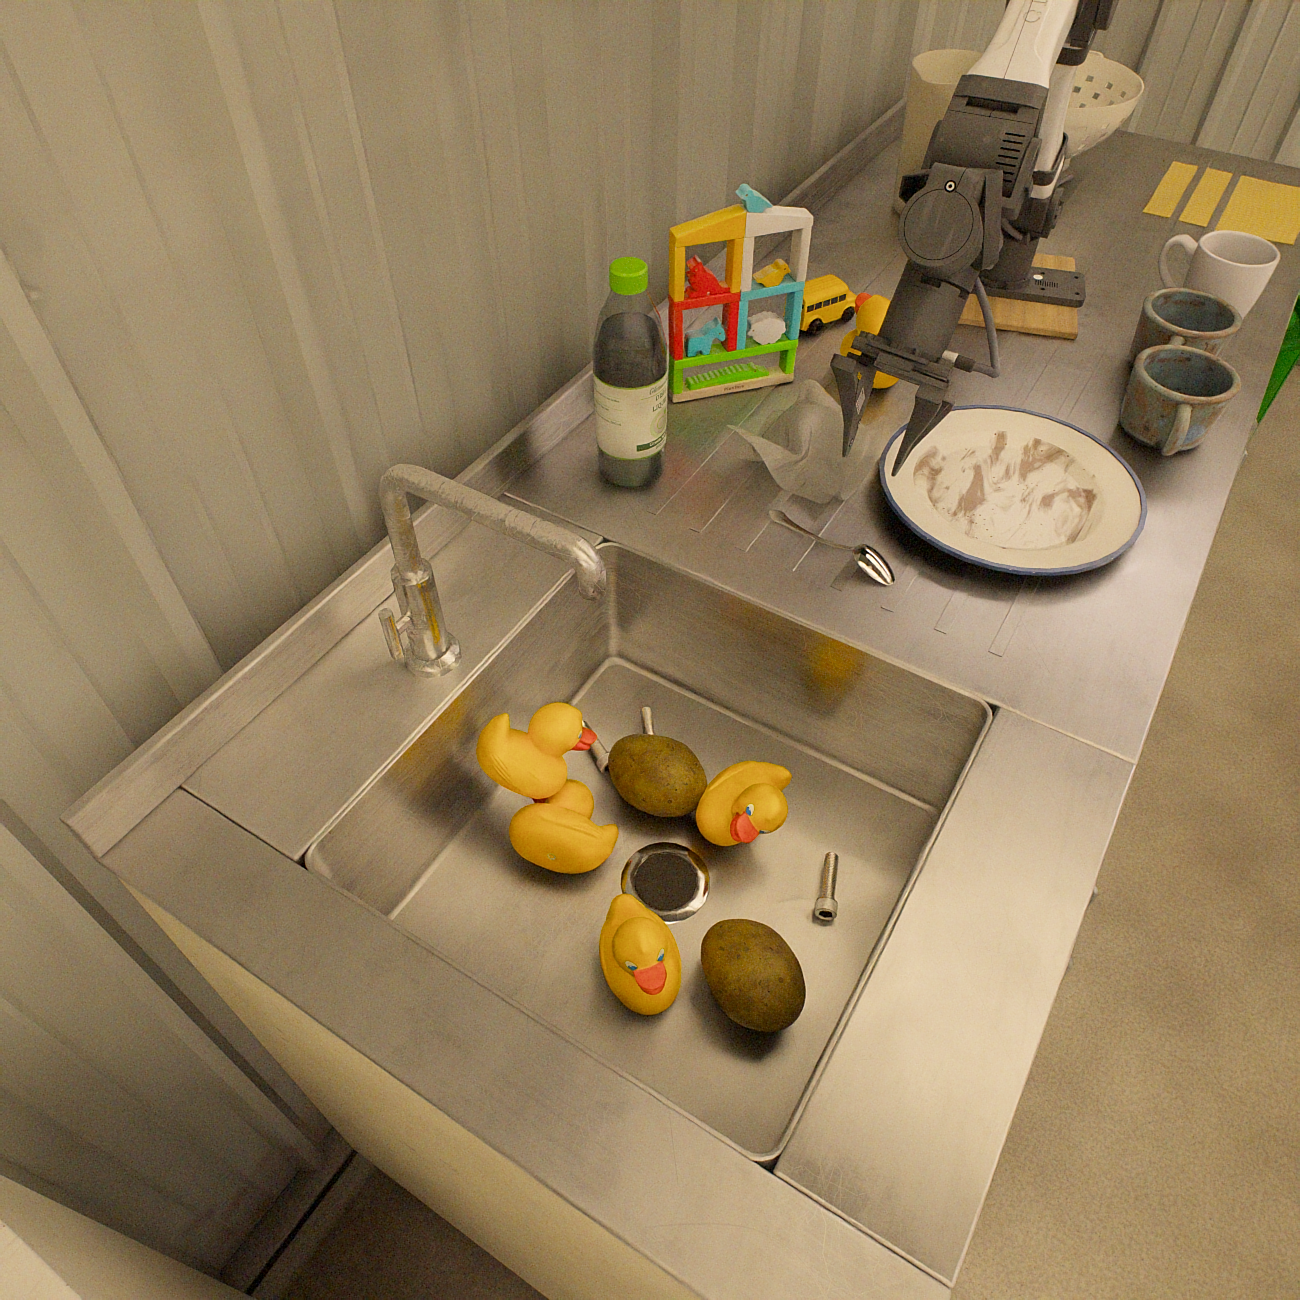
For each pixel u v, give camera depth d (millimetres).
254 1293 1273
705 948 765
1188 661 1990
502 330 994
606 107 995
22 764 709
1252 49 2316
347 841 733
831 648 839
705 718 977
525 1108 580
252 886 675
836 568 883
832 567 883
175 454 714
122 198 606
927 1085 588
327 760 745
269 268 696
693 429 1020
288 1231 1321
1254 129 2415
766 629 869
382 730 763
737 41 1158
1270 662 1989
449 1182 890
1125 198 1378
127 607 730
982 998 623
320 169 724
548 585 868
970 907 665
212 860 688
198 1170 1142
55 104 551
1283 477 2380
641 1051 762
